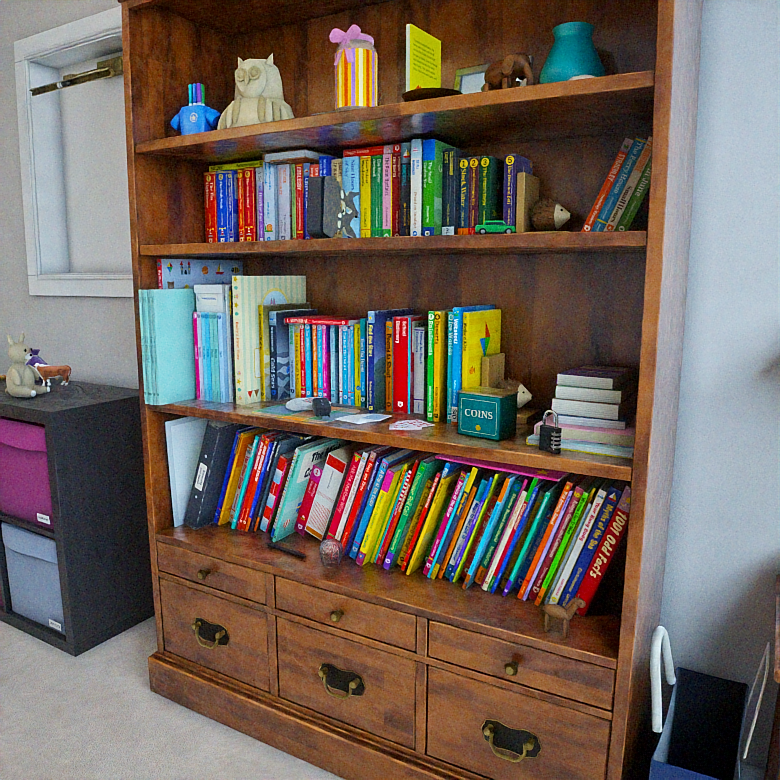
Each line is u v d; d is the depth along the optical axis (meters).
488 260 1.556
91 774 1.512
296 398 1.639
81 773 1.514
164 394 1.649
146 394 1.656
